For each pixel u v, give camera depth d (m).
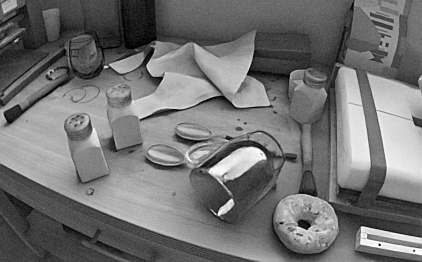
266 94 0.591
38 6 0.653
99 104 0.552
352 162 0.347
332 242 0.350
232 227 0.369
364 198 0.355
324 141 0.494
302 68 0.612
